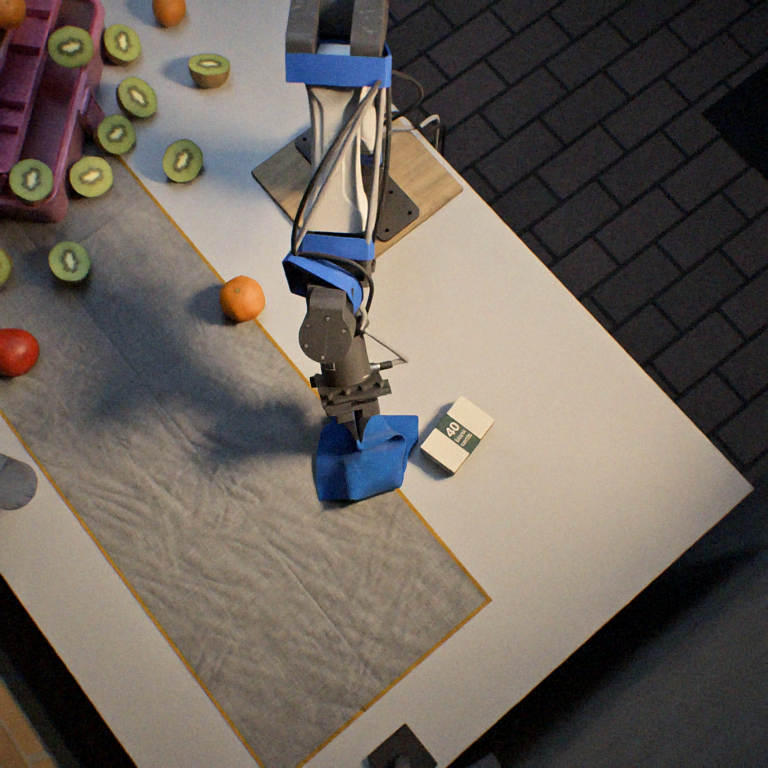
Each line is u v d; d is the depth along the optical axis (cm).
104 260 127.8
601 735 101.5
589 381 122.5
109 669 113.9
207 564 117.0
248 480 119.6
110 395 122.8
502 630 114.5
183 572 116.7
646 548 116.8
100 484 119.8
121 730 112.1
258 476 119.8
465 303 125.5
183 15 135.1
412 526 117.8
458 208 129.2
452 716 112.0
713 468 119.3
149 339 124.7
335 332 96.8
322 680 113.2
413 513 118.3
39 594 116.4
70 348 124.6
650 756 82.8
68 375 123.6
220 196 130.1
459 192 129.0
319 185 95.7
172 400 122.5
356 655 113.9
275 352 124.0
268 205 129.7
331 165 94.1
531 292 125.8
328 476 117.9
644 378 122.5
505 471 119.6
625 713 102.4
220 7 138.1
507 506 118.4
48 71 135.2
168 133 132.8
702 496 118.4
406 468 119.8
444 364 123.4
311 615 115.2
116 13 138.0
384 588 115.9
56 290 126.7
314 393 122.5
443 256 127.3
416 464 120.0
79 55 125.1
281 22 137.3
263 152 131.8
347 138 91.3
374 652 113.9
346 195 96.2
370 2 88.4
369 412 105.0
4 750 108.1
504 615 114.9
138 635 114.9
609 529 117.5
